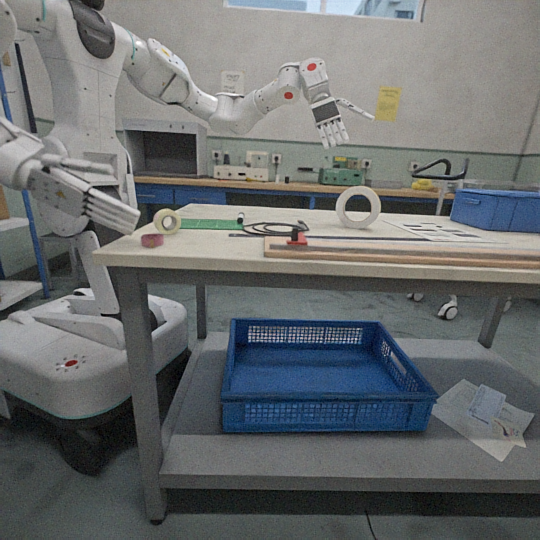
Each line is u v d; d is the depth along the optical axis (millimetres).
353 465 759
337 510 834
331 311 2012
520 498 893
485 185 3085
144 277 545
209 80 2716
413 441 838
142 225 3141
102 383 809
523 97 2822
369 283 559
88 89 741
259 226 795
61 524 766
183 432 825
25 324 982
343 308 2066
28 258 2172
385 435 852
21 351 848
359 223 828
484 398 1015
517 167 3032
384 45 2658
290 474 728
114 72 791
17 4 577
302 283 556
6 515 778
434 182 3063
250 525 788
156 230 683
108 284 883
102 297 910
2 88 1562
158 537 751
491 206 901
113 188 907
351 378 1050
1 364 852
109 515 792
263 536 766
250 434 831
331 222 918
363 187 798
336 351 1202
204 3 2529
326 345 1216
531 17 2615
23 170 473
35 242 1836
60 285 2172
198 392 972
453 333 1816
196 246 572
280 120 2839
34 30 632
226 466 738
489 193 907
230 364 908
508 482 750
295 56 2670
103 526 767
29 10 596
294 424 824
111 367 821
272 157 2913
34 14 605
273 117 2829
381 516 826
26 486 849
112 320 903
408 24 2611
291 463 755
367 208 3135
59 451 955
